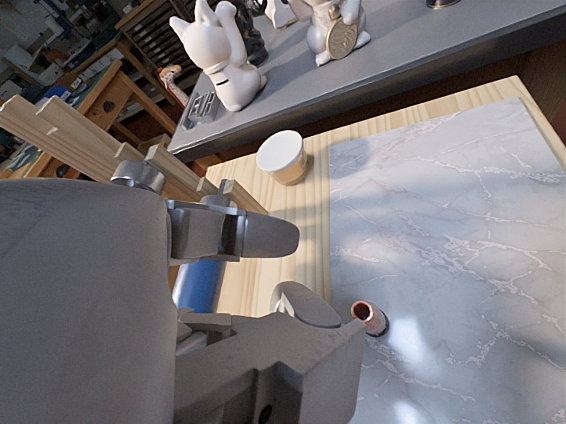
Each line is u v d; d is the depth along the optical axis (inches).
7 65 138.97
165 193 13.00
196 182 12.58
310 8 15.84
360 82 15.18
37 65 128.52
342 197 13.27
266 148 15.10
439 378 8.07
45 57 128.93
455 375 7.94
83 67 116.45
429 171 11.75
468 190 10.52
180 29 16.61
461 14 13.93
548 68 14.22
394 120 14.38
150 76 119.06
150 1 92.34
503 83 12.36
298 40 21.76
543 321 7.64
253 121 18.67
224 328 4.56
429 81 14.37
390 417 8.15
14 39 133.22
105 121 62.42
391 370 8.74
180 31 16.74
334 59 17.58
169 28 106.37
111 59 111.95
